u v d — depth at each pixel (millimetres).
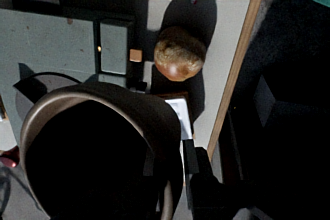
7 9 363
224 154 1239
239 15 417
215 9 416
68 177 187
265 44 1256
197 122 559
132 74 480
